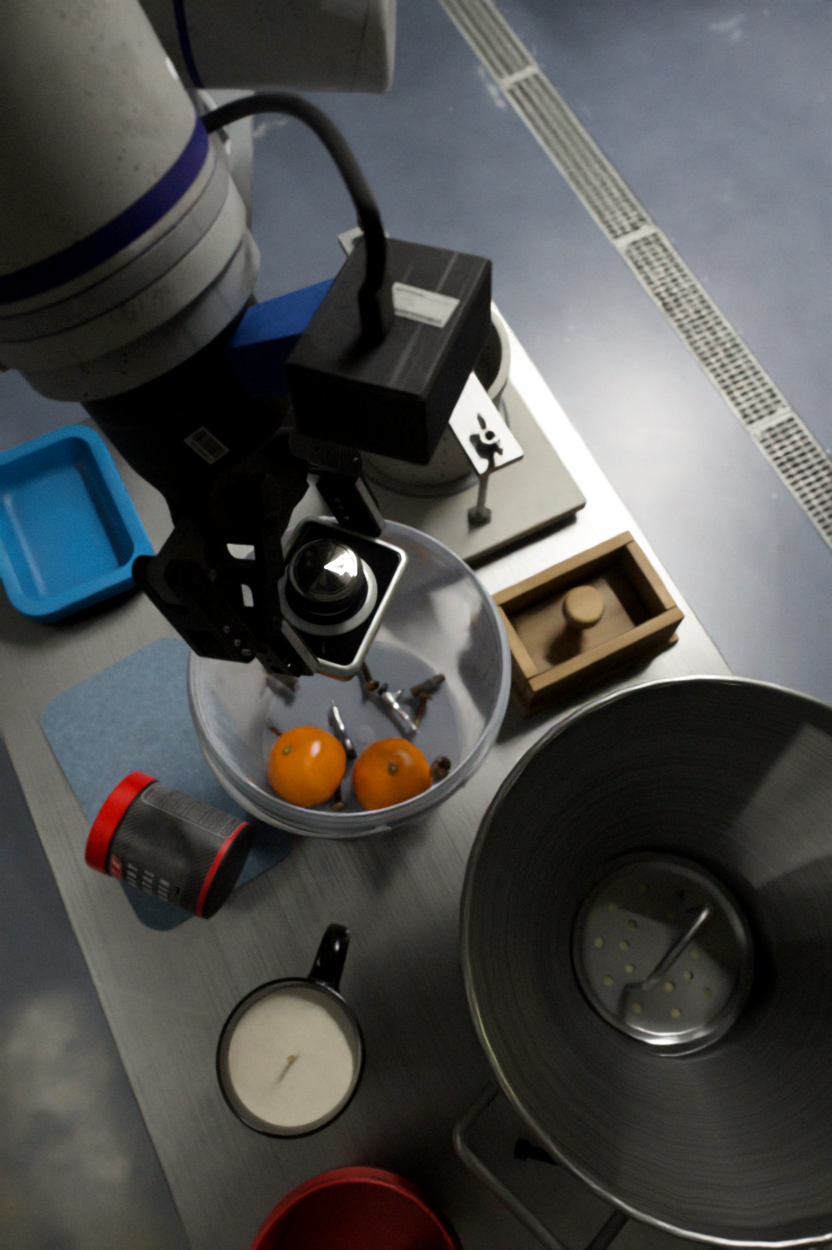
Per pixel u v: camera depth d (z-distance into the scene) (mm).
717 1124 607
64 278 288
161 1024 715
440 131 2167
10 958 1563
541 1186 680
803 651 1750
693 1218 536
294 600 468
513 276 2031
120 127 275
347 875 753
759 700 628
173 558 372
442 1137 691
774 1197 551
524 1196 678
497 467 719
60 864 754
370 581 477
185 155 297
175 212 296
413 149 2148
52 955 1565
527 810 632
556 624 799
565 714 798
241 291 328
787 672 1736
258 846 757
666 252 2057
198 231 304
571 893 692
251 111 328
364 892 748
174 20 818
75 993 1545
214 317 321
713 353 1977
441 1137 691
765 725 642
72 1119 1483
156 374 321
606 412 1919
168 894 690
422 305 310
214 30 823
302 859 757
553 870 670
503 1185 527
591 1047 641
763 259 2050
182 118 297
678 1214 537
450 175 2124
